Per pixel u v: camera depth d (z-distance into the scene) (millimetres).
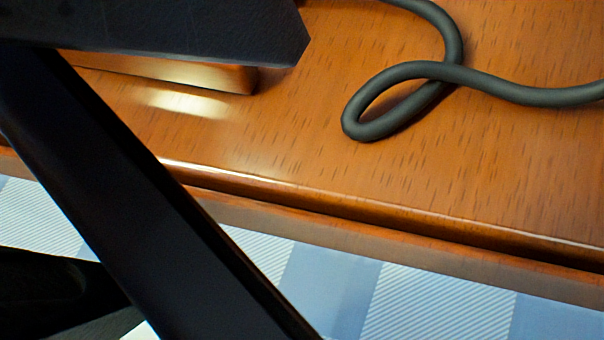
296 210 230
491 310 199
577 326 193
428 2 256
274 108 253
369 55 260
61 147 51
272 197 240
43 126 53
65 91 54
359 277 209
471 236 220
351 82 254
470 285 204
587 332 192
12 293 75
